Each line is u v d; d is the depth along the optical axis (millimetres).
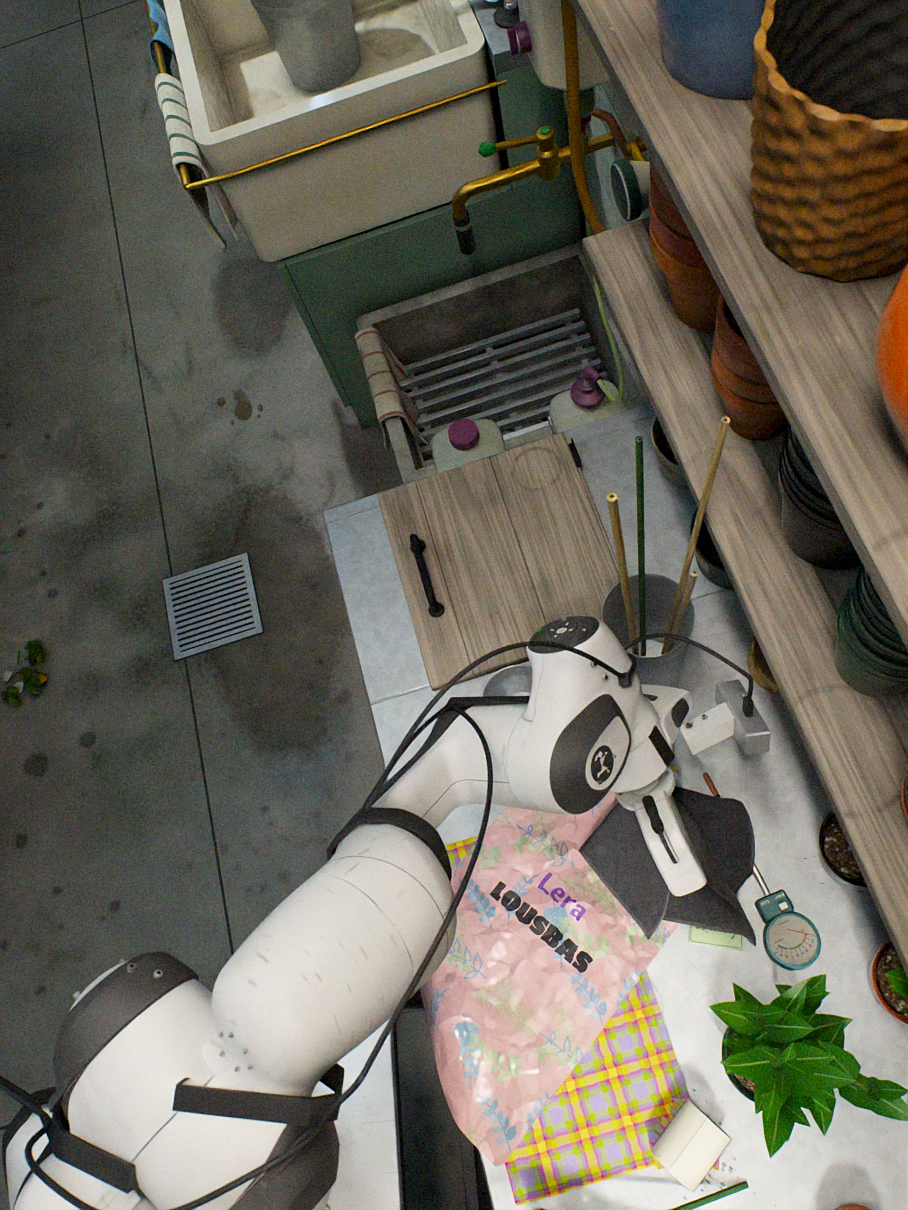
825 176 538
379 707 1256
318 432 2504
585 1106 1033
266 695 2230
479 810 1181
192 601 2360
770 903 1065
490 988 1095
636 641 956
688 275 877
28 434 2662
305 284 1999
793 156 541
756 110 554
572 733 819
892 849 754
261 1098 603
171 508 2485
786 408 598
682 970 1072
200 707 2246
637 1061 1042
